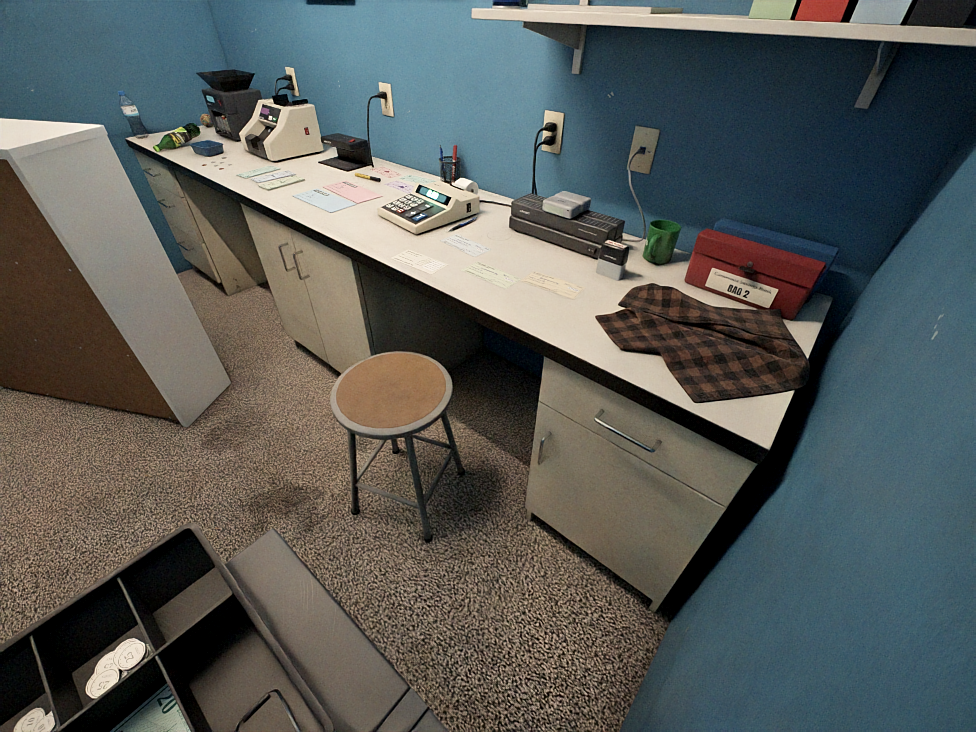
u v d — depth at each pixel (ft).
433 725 1.304
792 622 1.226
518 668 3.624
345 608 3.960
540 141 4.546
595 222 3.890
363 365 4.066
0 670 1.290
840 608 0.999
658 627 3.877
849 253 3.320
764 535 2.157
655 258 3.873
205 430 5.548
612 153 4.122
